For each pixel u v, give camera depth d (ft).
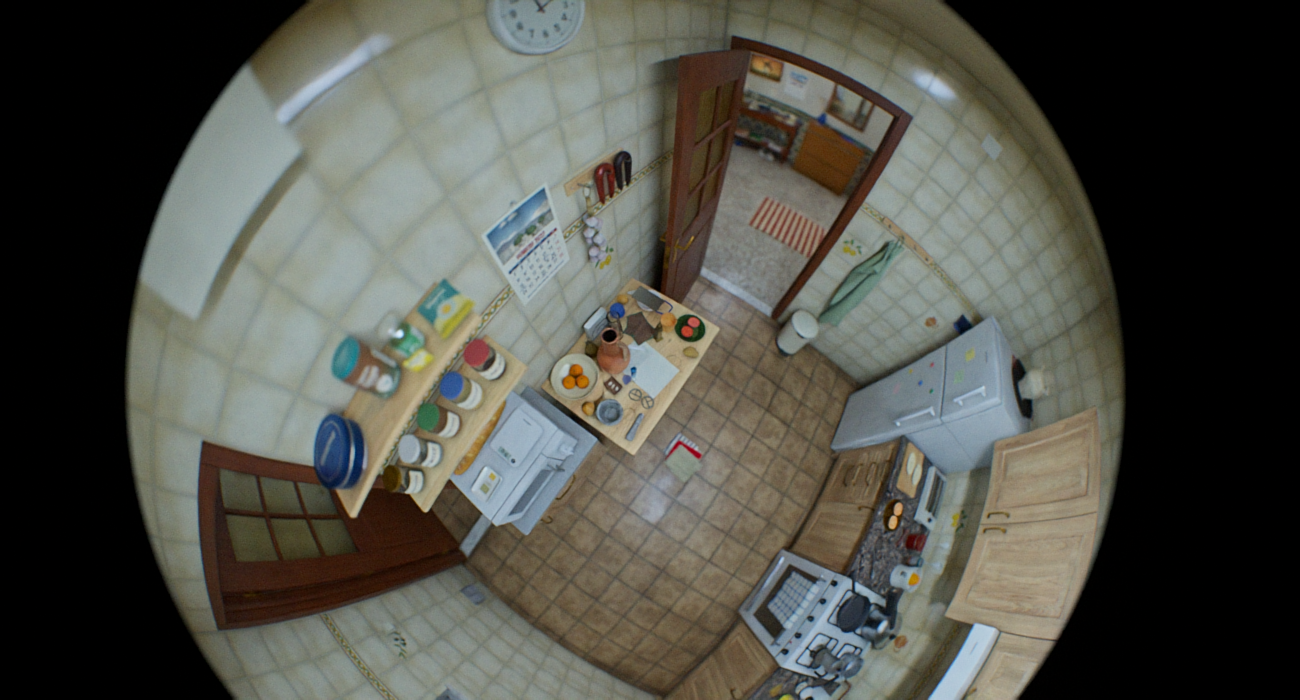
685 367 5.022
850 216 3.804
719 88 2.434
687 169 3.223
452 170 1.524
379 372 1.545
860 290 4.637
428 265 1.913
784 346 7.387
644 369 5.041
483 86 1.143
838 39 1.080
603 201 3.083
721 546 6.236
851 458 5.593
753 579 5.894
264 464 0.979
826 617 3.106
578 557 6.320
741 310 8.080
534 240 2.805
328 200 0.853
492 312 2.974
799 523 6.233
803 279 5.979
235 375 0.642
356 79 0.417
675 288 6.461
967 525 2.298
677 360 5.067
